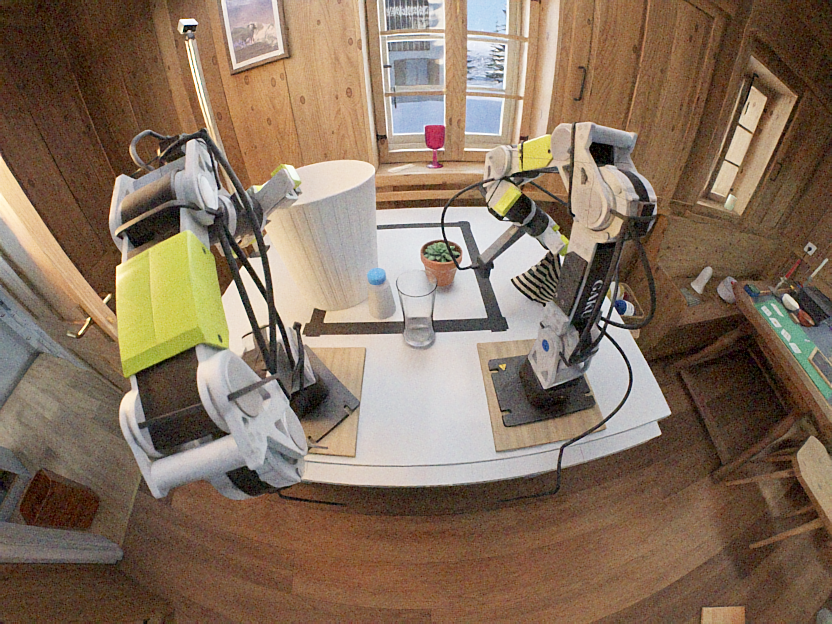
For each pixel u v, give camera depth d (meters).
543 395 0.353
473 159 1.036
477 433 0.375
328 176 0.569
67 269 0.264
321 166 0.551
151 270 0.111
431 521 0.846
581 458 0.324
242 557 0.651
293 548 0.728
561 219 1.079
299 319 0.565
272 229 0.414
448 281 0.614
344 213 0.418
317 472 0.334
